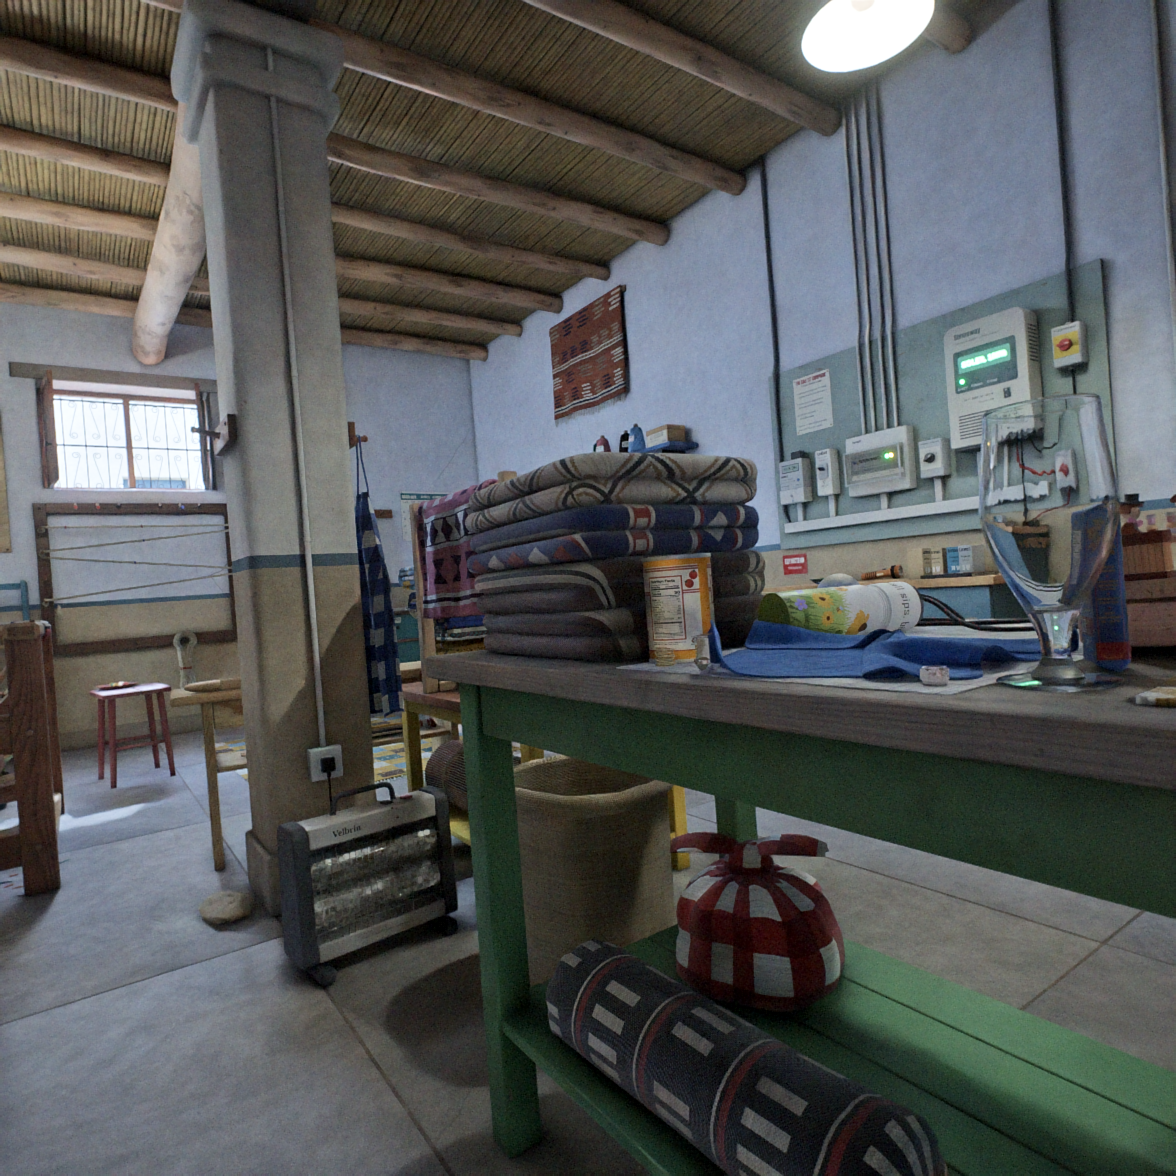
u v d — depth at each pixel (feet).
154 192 11.923
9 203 11.372
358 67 8.890
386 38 9.004
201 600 17.129
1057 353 8.526
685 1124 2.452
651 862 4.575
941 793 1.601
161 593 16.674
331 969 5.158
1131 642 1.845
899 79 10.149
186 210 10.465
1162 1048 3.865
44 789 7.392
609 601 2.686
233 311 6.376
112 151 10.601
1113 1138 2.481
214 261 6.773
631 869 4.461
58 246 13.385
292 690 6.511
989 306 9.306
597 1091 2.901
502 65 9.649
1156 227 7.907
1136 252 8.066
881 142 10.427
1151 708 1.268
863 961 3.709
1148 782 1.170
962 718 1.408
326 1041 4.485
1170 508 7.966
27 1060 4.521
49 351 15.665
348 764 6.765
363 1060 4.271
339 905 5.385
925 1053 2.980
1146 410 8.087
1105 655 1.671
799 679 1.892
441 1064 4.186
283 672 6.474
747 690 1.862
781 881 3.530
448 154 11.473
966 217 9.531
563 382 17.189
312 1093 4.015
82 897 7.152
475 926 5.897
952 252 9.708
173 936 6.125
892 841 1.707
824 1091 2.236
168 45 8.889
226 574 17.187
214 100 6.378
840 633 2.809
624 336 15.327
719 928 3.439
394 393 19.974
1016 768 1.468
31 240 13.092
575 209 12.822
